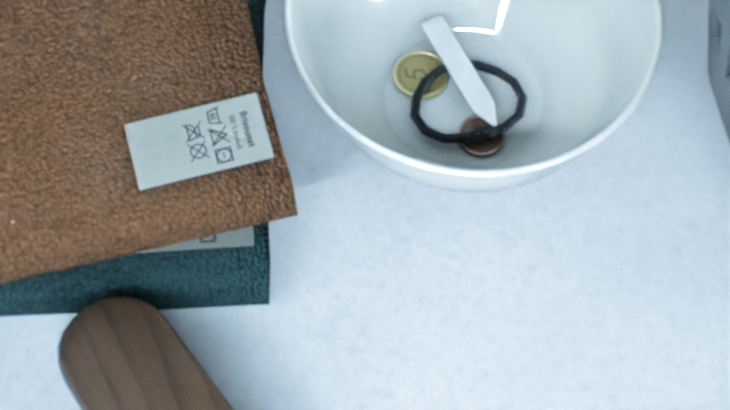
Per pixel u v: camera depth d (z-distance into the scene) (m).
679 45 0.832
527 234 0.782
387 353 0.754
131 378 0.699
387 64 0.814
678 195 0.793
